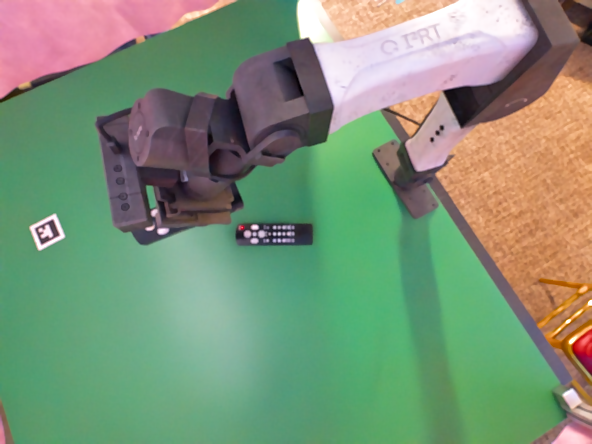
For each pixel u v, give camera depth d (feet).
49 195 2.161
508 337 1.962
